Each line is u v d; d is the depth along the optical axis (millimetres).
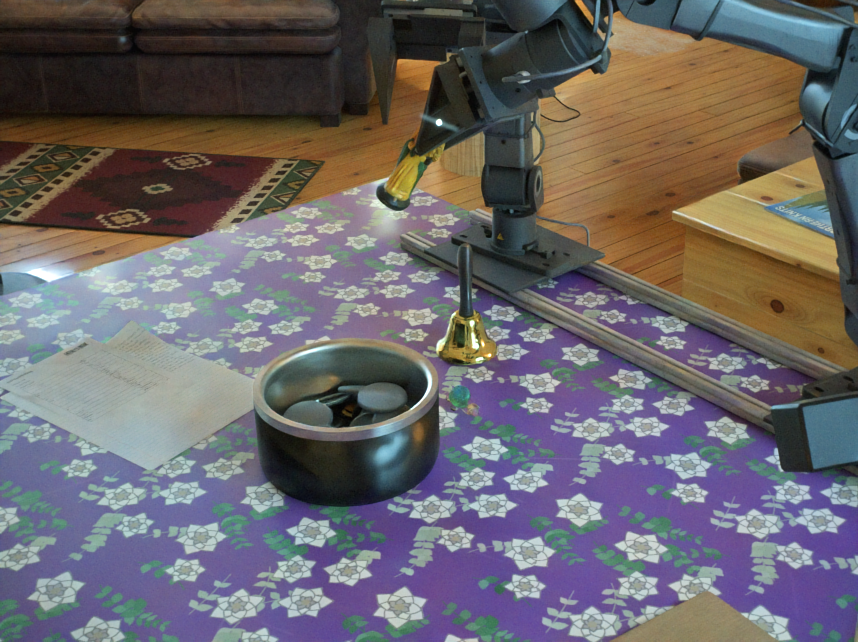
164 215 4030
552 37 1219
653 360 1634
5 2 4627
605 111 4853
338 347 1531
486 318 1787
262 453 1433
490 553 1324
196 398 1612
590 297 1838
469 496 1414
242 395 1616
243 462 1483
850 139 1281
